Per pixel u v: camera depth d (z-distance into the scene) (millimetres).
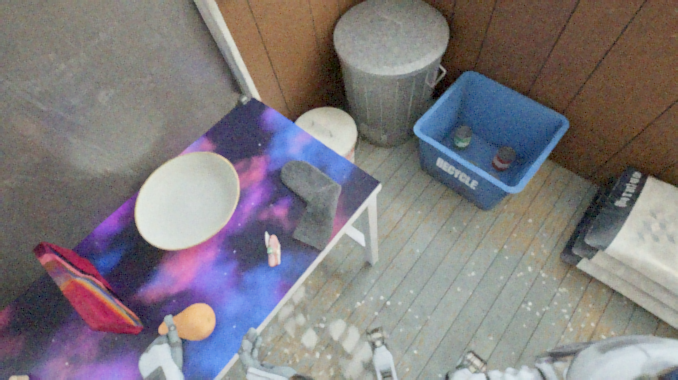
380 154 1757
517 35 1295
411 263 1484
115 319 646
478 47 1450
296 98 1574
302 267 761
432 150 1448
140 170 868
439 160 1468
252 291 747
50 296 787
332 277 1489
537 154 1411
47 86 615
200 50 815
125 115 758
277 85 1424
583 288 1373
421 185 1653
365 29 1358
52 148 678
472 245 1495
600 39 1116
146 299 761
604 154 1423
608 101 1249
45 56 589
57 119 657
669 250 1129
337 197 811
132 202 883
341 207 819
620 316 1315
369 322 1391
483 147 1713
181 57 787
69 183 743
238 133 955
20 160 646
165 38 734
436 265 1470
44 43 579
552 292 1377
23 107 605
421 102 1504
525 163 1602
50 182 711
